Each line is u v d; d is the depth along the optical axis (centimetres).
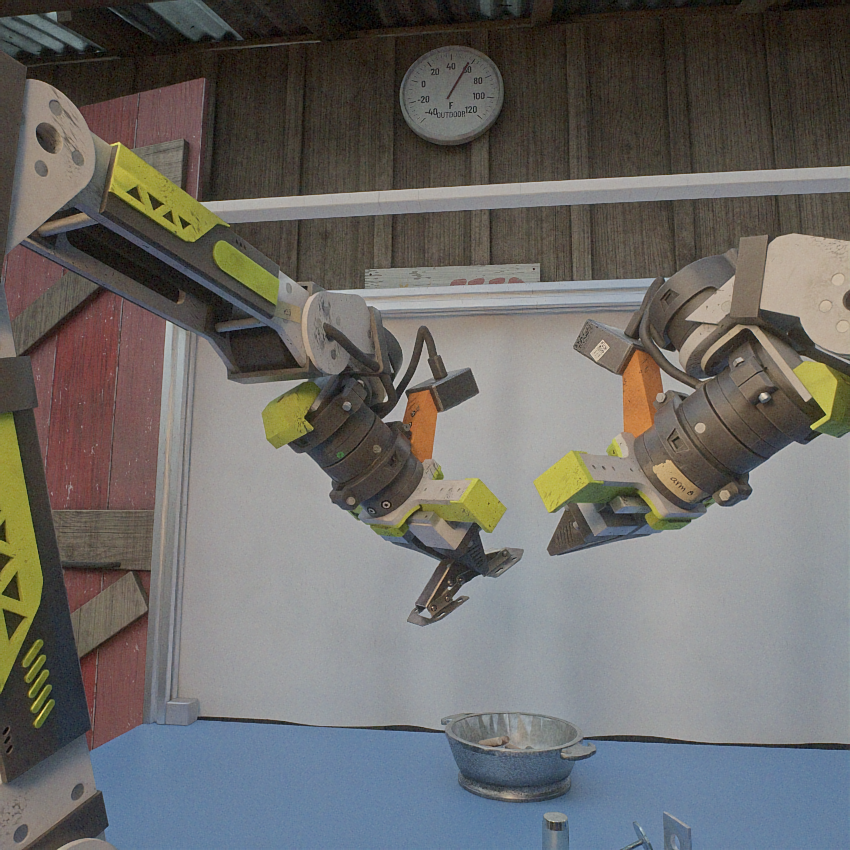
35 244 33.1
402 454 50.7
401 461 50.5
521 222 170.8
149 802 82.5
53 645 26.6
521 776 83.6
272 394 127.3
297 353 43.2
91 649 141.9
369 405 54.5
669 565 113.3
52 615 26.6
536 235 169.8
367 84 181.1
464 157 175.0
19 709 25.2
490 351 121.0
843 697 107.3
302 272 175.6
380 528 52.7
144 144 158.7
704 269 41.5
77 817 27.2
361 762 97.7
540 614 113.8
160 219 32.4
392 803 83.4
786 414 37.0
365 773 93.4
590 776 92.8
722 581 110.2
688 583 111.7
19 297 164.7
